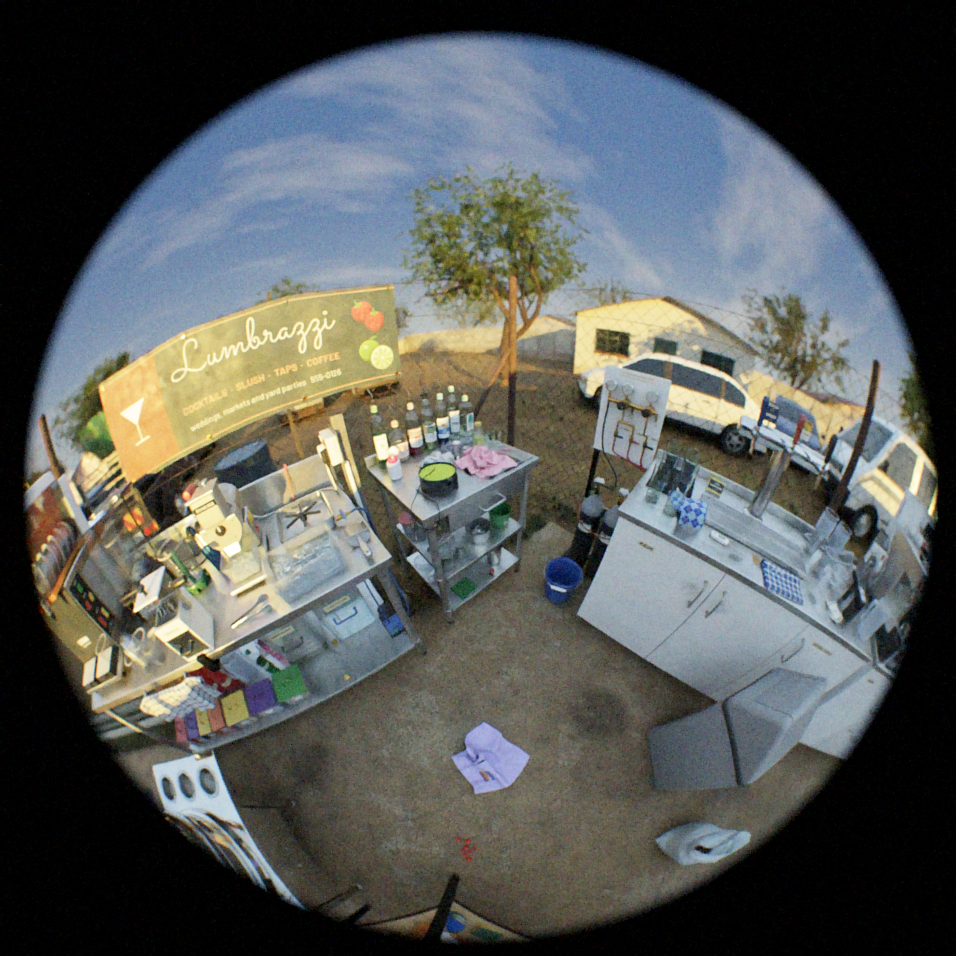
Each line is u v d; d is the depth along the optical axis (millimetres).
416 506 959
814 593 342
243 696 613
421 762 727
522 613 1465
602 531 1431
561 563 1561
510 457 1265
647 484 992
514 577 1705
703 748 358
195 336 465
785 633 382
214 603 522
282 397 866
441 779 657
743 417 670
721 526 705
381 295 957
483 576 1534
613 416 1240
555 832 375
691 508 692
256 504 896
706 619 682
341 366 994
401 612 958
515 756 756
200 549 681
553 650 1241
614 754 679
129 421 331
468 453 1277
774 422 557
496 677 1131
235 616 509
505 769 698
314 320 813
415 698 1022
